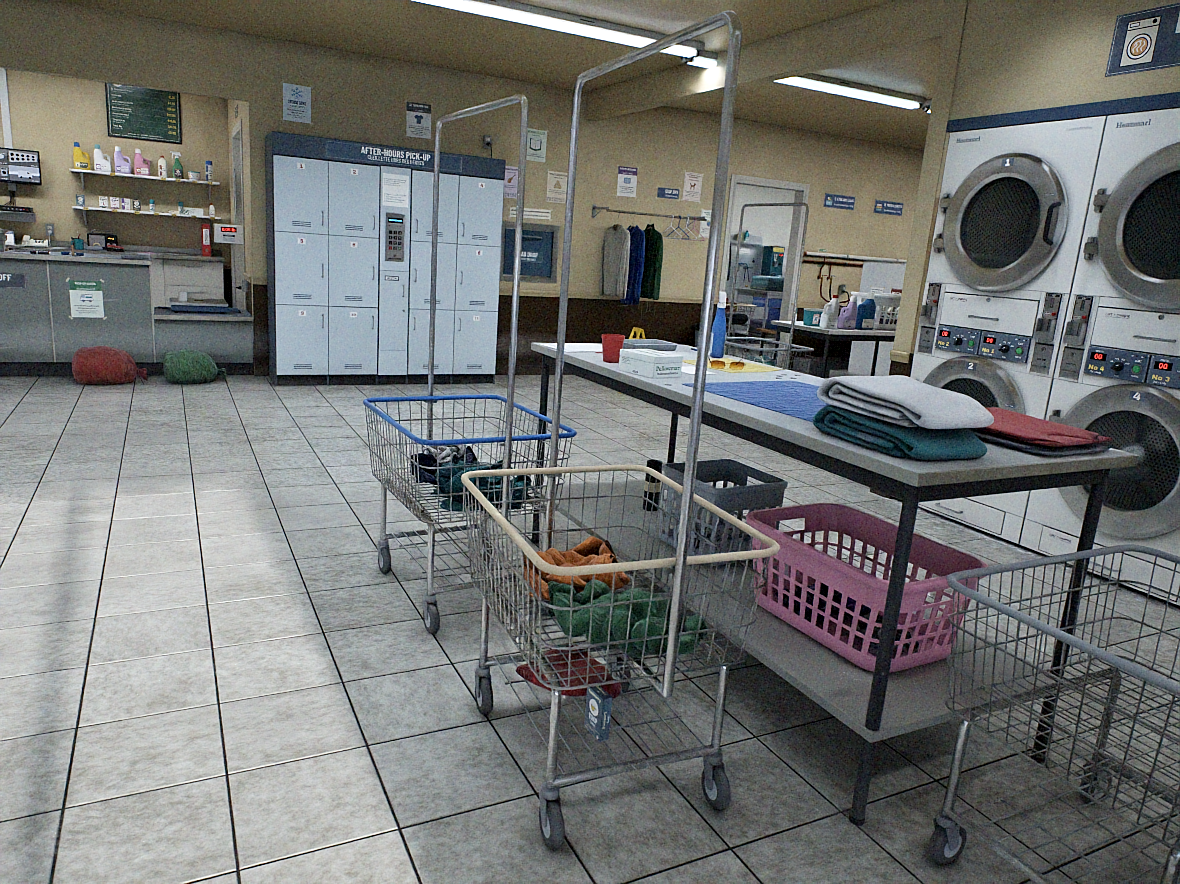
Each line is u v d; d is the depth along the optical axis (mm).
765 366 3128
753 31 5220
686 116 8177
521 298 7844
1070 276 3631
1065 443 1899
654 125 8043
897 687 2030
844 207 9352
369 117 6850
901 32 4398
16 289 6066
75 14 5813
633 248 7864
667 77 6427
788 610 2318
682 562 1607
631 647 1749
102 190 8046
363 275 6647
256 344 6873
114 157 7899
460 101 7153
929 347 4320
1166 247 3818
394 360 6928
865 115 7785
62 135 7800
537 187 7654
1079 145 3572
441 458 2944
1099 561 3565
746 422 2124
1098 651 1366
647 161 8101
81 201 7856
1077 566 2064
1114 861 1607
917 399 1756
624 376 2684
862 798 1869
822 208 9217
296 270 6409
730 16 1395
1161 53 3275
